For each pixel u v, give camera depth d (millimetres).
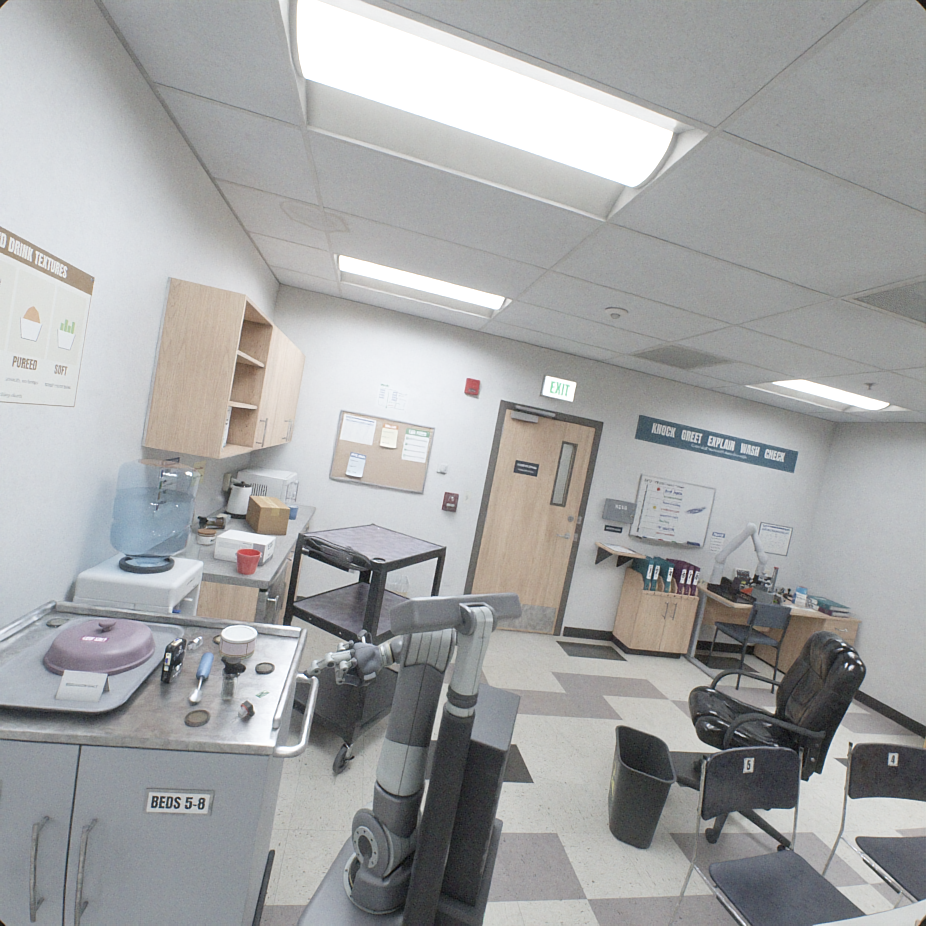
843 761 3156
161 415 1923
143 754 956
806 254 1780
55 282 1258
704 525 4707
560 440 4324
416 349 4005
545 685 3461
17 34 970
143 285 1713
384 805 853
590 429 4373
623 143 1425
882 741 3549
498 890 1761
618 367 4386
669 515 4616
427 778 2280
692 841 2190
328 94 1506
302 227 2490
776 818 2458
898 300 2074
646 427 4495
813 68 1012
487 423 4184
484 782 763
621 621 4494
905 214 1430
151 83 1497
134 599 1591
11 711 944
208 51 1314
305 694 2453
